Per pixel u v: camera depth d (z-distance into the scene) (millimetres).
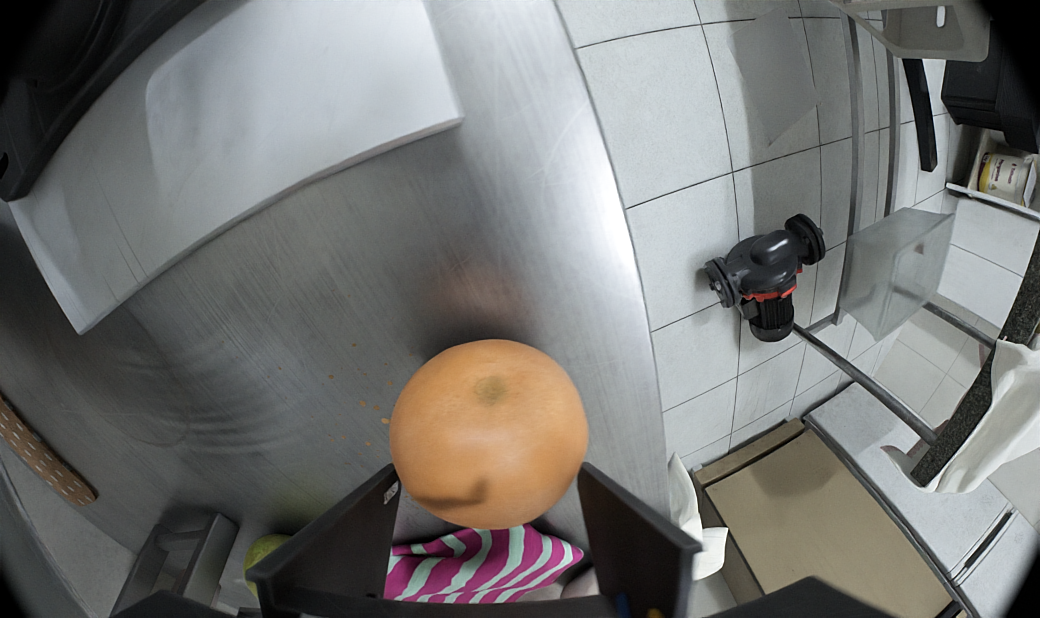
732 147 802
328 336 123
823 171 856
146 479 159
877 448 1136
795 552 1004
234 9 53
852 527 933
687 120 756
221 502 176
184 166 72
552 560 213
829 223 966
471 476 83
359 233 106
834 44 617
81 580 155
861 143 610
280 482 167
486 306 126
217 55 58
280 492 173
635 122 752
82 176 60
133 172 67
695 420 1397
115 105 54
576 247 120
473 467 83
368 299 118
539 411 91
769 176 856
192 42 54
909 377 1341
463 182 103
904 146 807
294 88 70
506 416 89
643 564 58
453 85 78
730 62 671
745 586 1154
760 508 1245
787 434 1477
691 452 1535
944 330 1121
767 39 627
